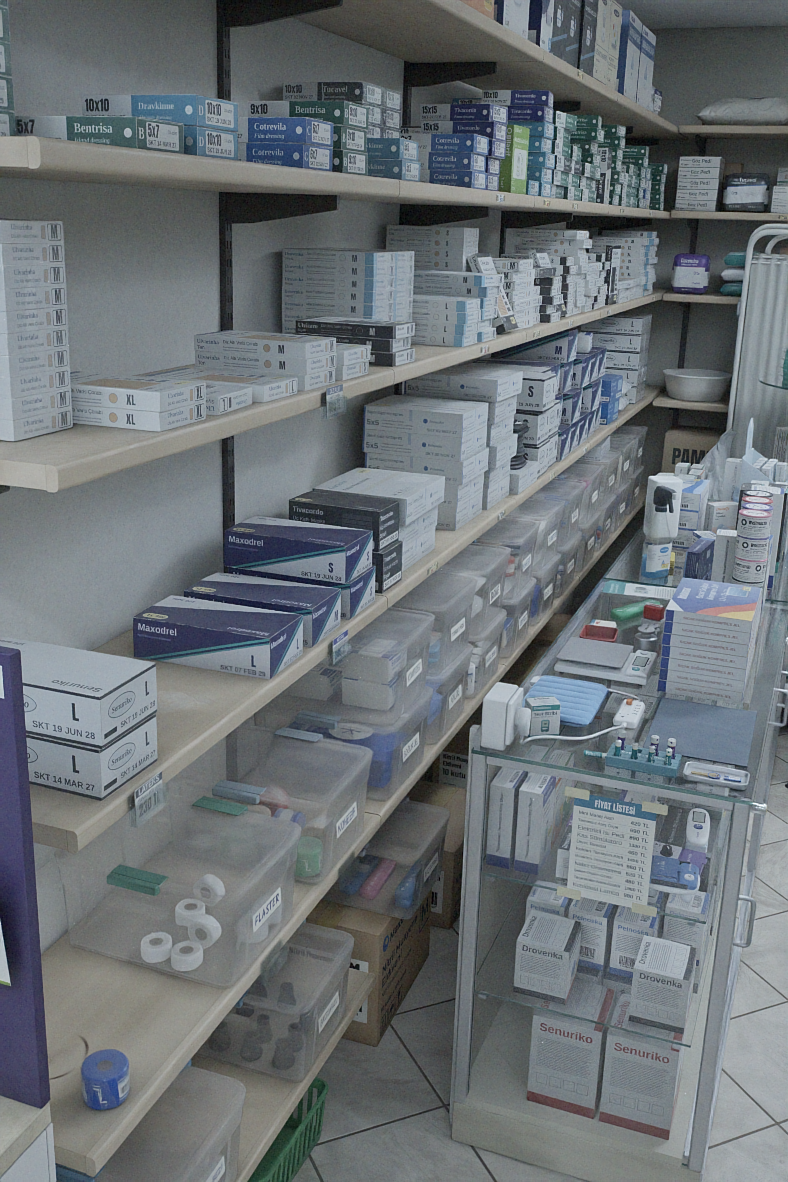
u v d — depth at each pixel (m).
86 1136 1.519
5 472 1.248
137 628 1.866
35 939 1.233
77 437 1.378
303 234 2.460
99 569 1.922
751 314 4.685
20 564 1.730
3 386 1.322
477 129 2.517
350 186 1.820
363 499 2.286
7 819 1.189
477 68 2.797
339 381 1.921
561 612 5.534
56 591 1.820
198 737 1.602
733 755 2.181
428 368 2.273
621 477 5.513
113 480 1.926
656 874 2.180
